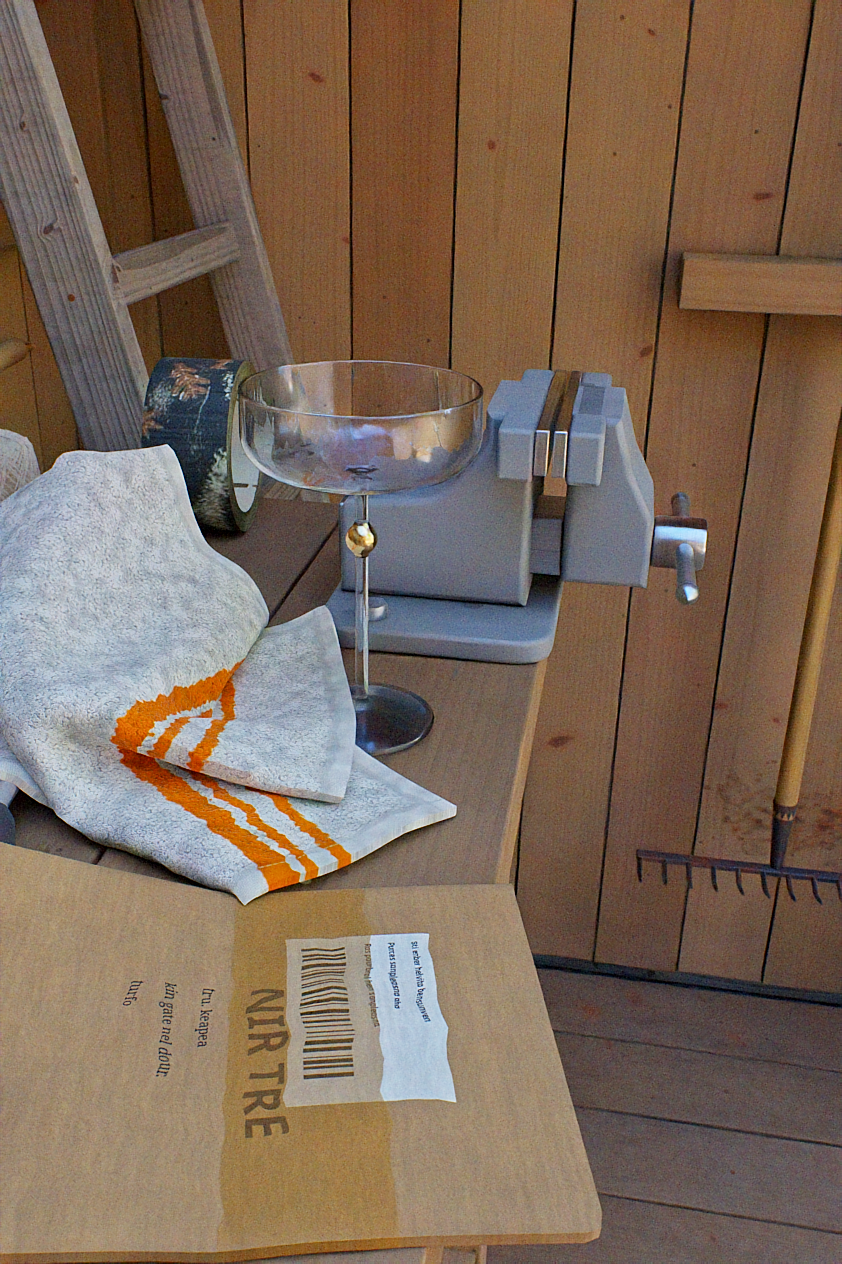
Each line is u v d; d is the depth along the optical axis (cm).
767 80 120.8
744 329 131.0
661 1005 165.3
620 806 158.9
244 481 83.7
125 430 96.1
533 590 69.0
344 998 39.2
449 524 65.2
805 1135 145.5
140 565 59.8
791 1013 164.5
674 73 121.9
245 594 63.5
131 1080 35.3
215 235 120.0
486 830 49.2
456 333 136.5
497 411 62.5
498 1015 38.9
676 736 153.1
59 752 48.4
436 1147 34.0
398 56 125.6
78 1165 32.4
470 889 44.8
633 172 126.3
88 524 58.0
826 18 117.8
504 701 59.6
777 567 141.6
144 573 59.7
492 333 135.8
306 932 42.2
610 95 123.7
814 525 138.8
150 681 50.9
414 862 47.1
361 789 50.9
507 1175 33.4
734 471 137.7
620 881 163.8
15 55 85.6
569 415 61.8
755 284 122.7
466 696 60.0
